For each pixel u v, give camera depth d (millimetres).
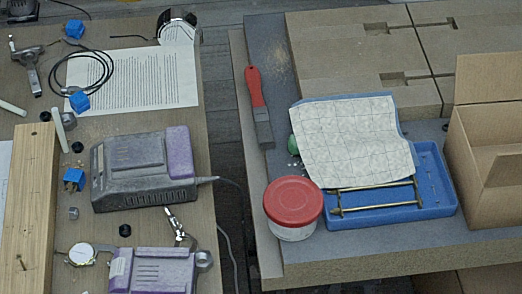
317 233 1213
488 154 1310
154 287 1043
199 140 1310
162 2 2861
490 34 1464
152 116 1348
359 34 1465
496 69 1216
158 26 1433
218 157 2363
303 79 1385
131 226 1195
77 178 1223
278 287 1228
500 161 1071
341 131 1315
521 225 1217
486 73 1217
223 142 2403
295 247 1196
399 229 1216
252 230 2064
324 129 1313
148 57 1446
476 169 1154
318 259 1181
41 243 1121
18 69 1431
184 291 1039
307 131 1306
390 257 1199
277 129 1358
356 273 1225
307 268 1192
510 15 1502
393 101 1346
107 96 1380
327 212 1202
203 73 2606
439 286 1798
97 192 1186
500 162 1073
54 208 1204
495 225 1208
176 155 1201
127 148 1206
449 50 1434
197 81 1404
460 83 1221
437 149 1285
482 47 1440
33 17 2781
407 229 1216
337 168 1267
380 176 1273
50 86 1393
